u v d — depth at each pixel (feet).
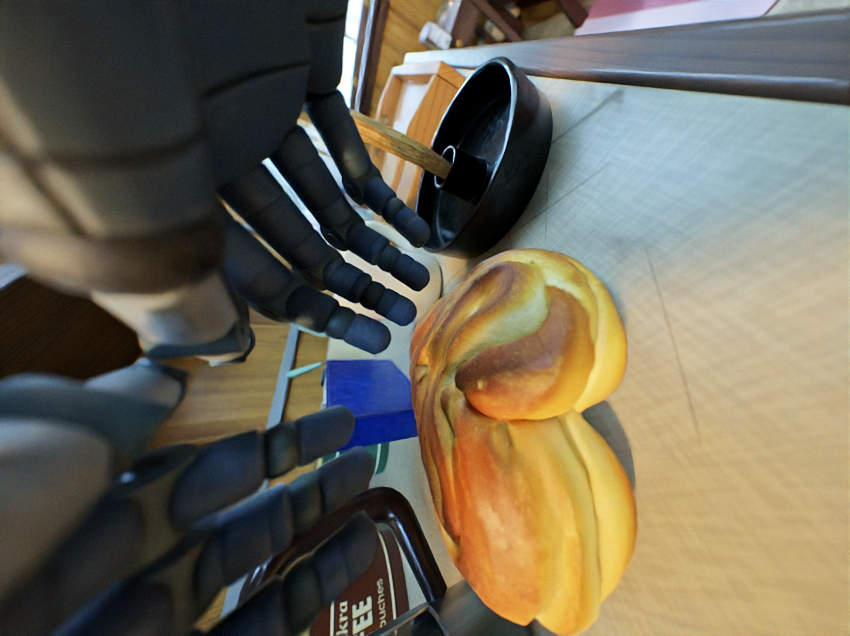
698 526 0.198
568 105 0.364
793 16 0.185
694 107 0.231
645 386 0.241
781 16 0.190
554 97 0.391
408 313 0.309
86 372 0.917
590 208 0.314
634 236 0.265
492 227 0.430
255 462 0.169
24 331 0.709
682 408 0.215
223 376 1.282
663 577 0.213
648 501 0.228
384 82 5.235
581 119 0.341
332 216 0.282
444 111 0.739
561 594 0.208
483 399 0.267
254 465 0.168
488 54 0.599
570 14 3.294
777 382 0.172
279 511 0.187
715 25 0.225
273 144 0.204
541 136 0.367
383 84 5.257
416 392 0.433
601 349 0.229
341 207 0.284
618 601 0.240
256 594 0.176
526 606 0.209
